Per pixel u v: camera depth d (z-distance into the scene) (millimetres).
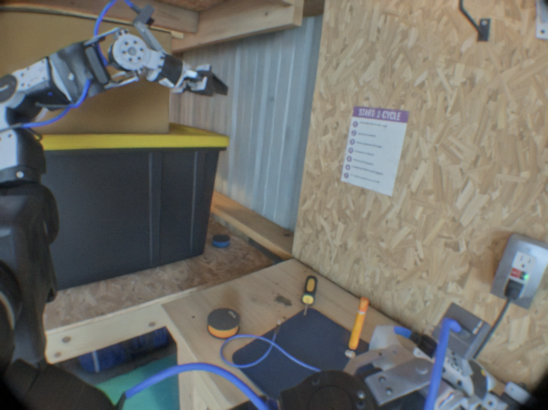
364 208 740
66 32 625
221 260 1001
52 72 448
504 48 468
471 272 555
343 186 783
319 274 883
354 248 775
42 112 490
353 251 778
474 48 508
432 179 603
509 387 253
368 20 673
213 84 551
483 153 521
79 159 663
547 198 444
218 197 1512
